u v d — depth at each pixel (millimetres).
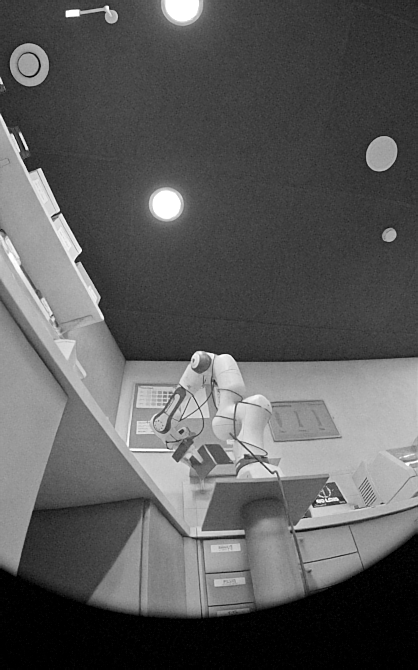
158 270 2392
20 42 1691
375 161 2087
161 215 2199
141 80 1828
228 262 2387
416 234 2348
